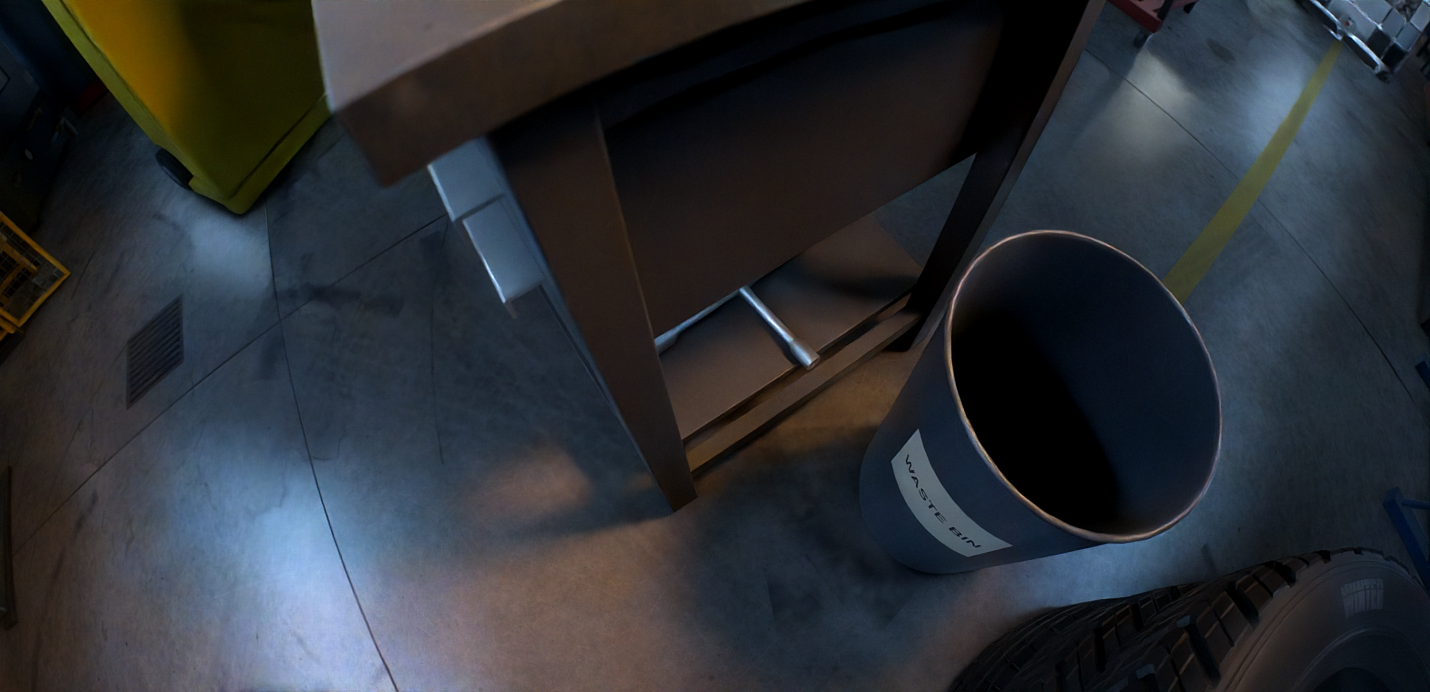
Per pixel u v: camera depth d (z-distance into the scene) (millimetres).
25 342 1144
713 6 199
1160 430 562
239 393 1050
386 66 147
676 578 893
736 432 855
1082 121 1415
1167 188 1301
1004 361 815
